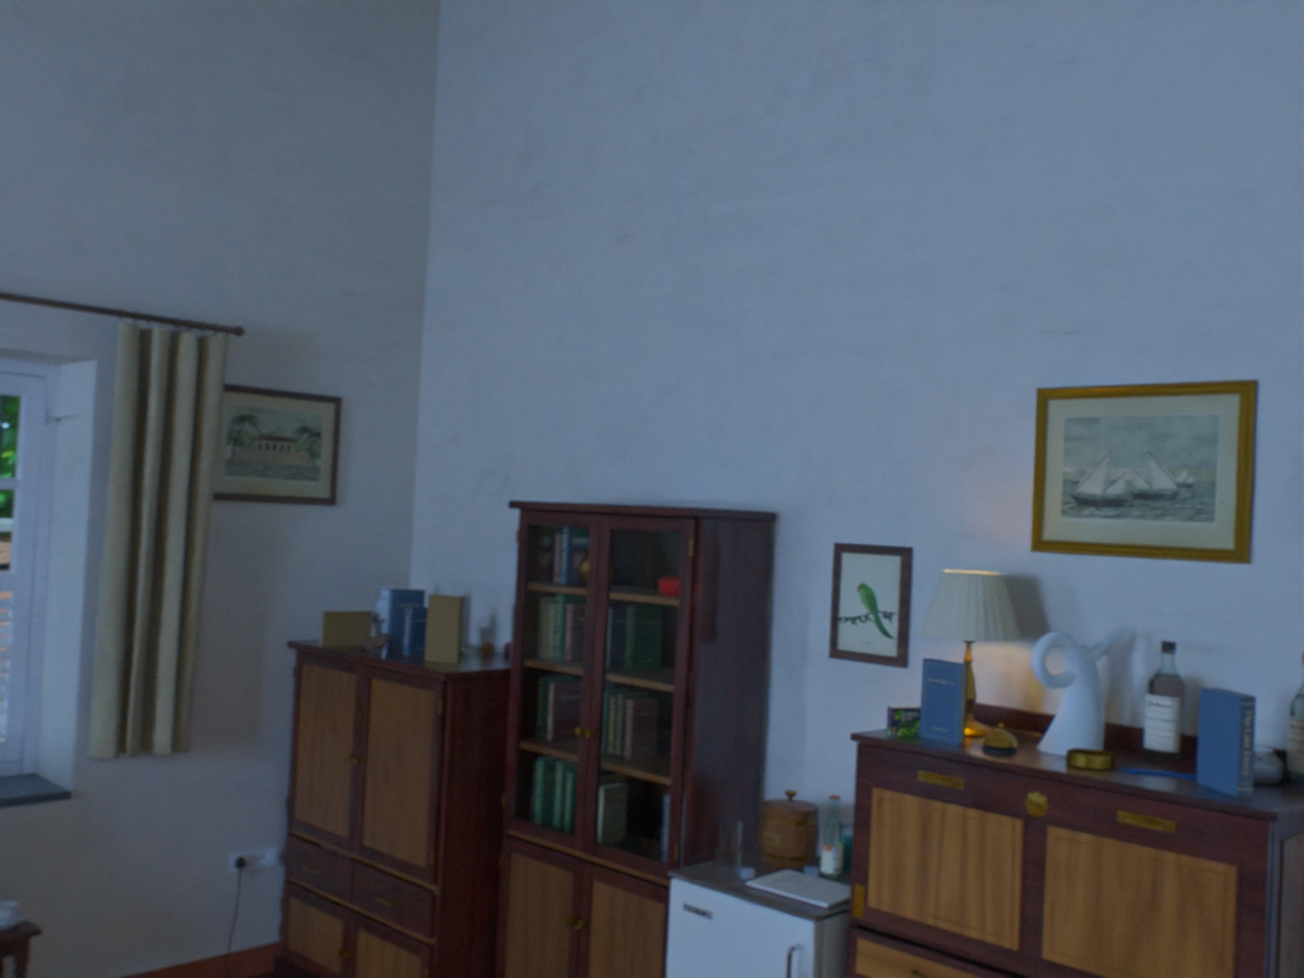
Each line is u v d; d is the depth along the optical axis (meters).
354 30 5.188
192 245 4.718
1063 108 3.428
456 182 5.343
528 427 4.932
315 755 4.807
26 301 4.199
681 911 3.510
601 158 4.716
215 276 4.784
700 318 4.324
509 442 5.009
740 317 4.198
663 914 3.814
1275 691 2.978
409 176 5.390
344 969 4.586
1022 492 3.456
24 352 4.341
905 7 3.802
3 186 4.249
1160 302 3.215
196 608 4.602
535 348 4.927
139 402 4.523
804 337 4.007
